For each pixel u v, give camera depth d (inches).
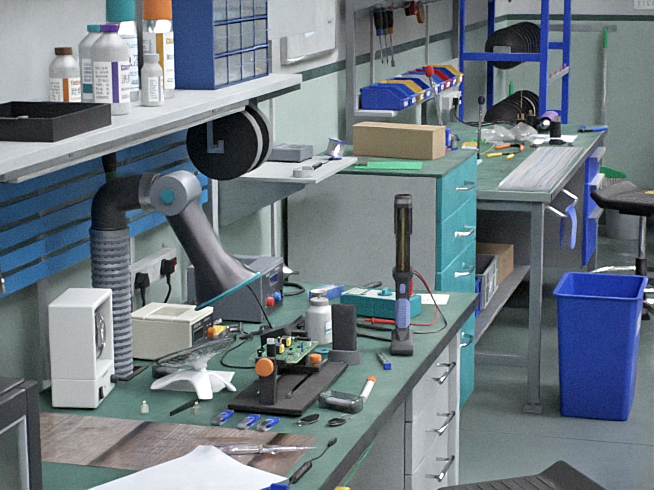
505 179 213.45
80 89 113.25
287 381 119.31
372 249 185.49
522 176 217.22
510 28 289.48
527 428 203.84
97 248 121.17
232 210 164.35
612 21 341.34
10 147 96.95
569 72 346.25
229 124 139.34
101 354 119.11
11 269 119.66
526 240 266.30
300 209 187.09
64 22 126.57
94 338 113.31
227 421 111.66
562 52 345.80
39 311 121.34
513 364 210.79
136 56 124.56
